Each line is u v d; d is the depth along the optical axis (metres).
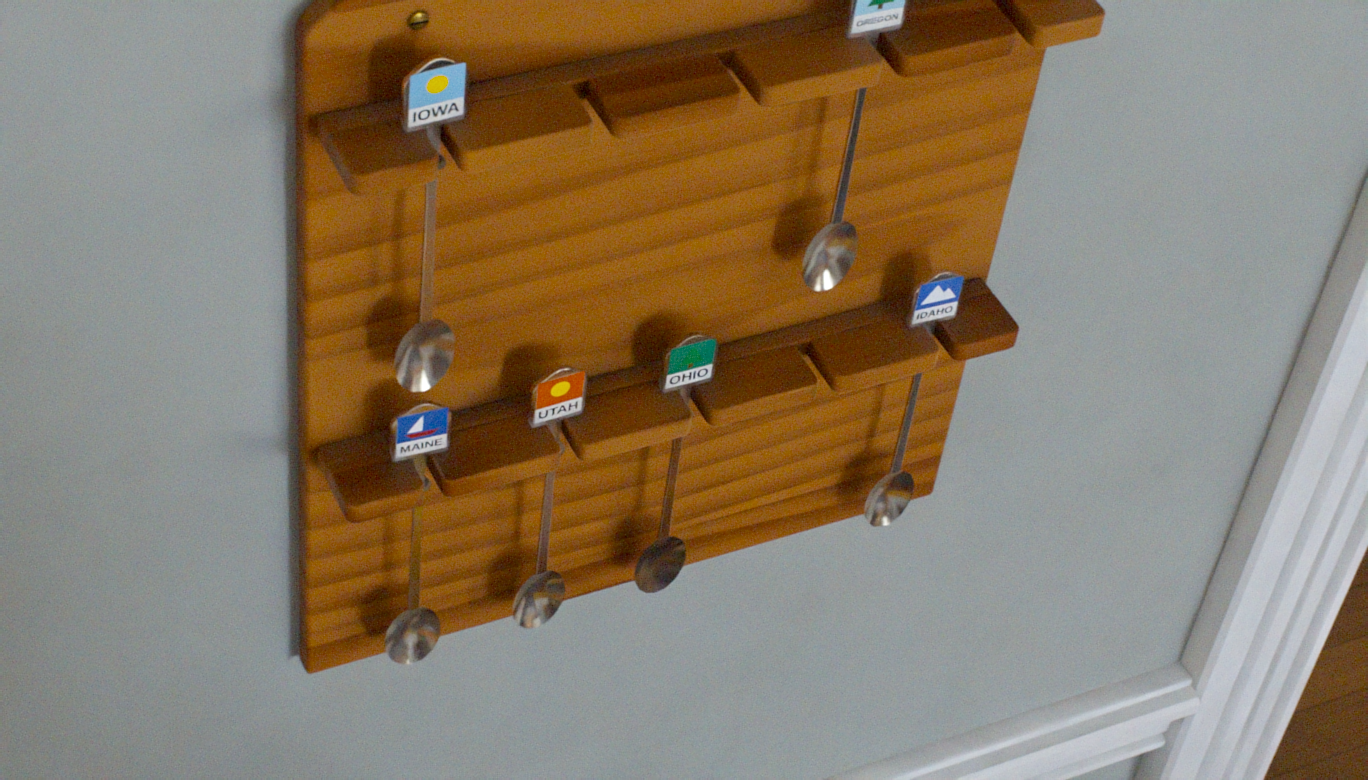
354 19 0.733
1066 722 1.226
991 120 0.889
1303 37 0.952
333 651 0.936
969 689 1.186
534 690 1.030
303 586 0.907
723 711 1.105
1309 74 0.969
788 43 0.800
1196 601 1.223
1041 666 1.201
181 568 0.884
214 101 0.746
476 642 0.990
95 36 0.711
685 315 0.890
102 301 0.781
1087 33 0.830
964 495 1.069
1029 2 0.829
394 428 0.839
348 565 0.905
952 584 1.115
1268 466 1.149
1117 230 0.985
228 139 0.758
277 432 0.857
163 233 0.773
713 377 0.896
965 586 1.121
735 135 0.837
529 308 0.852
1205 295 1.043
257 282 0.804
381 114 0.754
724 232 0.868
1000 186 0.917
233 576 0.899
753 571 1.040
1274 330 1.085
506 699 1.026
